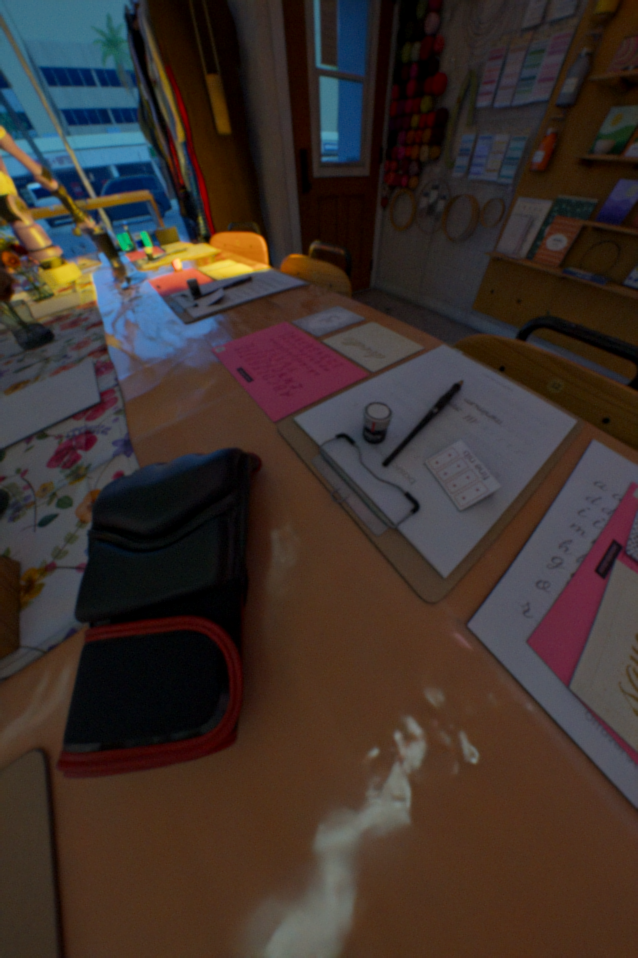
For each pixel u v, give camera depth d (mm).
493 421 283
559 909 92
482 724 136
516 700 141
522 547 201
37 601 180
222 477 181
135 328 491
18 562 196
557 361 343
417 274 2222
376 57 1354
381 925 93
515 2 960
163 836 111
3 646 150
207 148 1336
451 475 232
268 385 338
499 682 148
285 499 236
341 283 616
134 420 310
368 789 122
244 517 179
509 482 233
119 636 128
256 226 1021
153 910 96
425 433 273
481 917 93
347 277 599
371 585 189
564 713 134
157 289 645
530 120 1158
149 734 104
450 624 170
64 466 266
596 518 210
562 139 1086
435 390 318
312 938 92
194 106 1194
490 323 1938
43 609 176
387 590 187
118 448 279
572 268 1279
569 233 1235
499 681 148
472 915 93
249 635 170
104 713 108
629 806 110
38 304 642
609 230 1131
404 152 1662
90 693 114
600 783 116
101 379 373
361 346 394
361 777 125
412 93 1423
